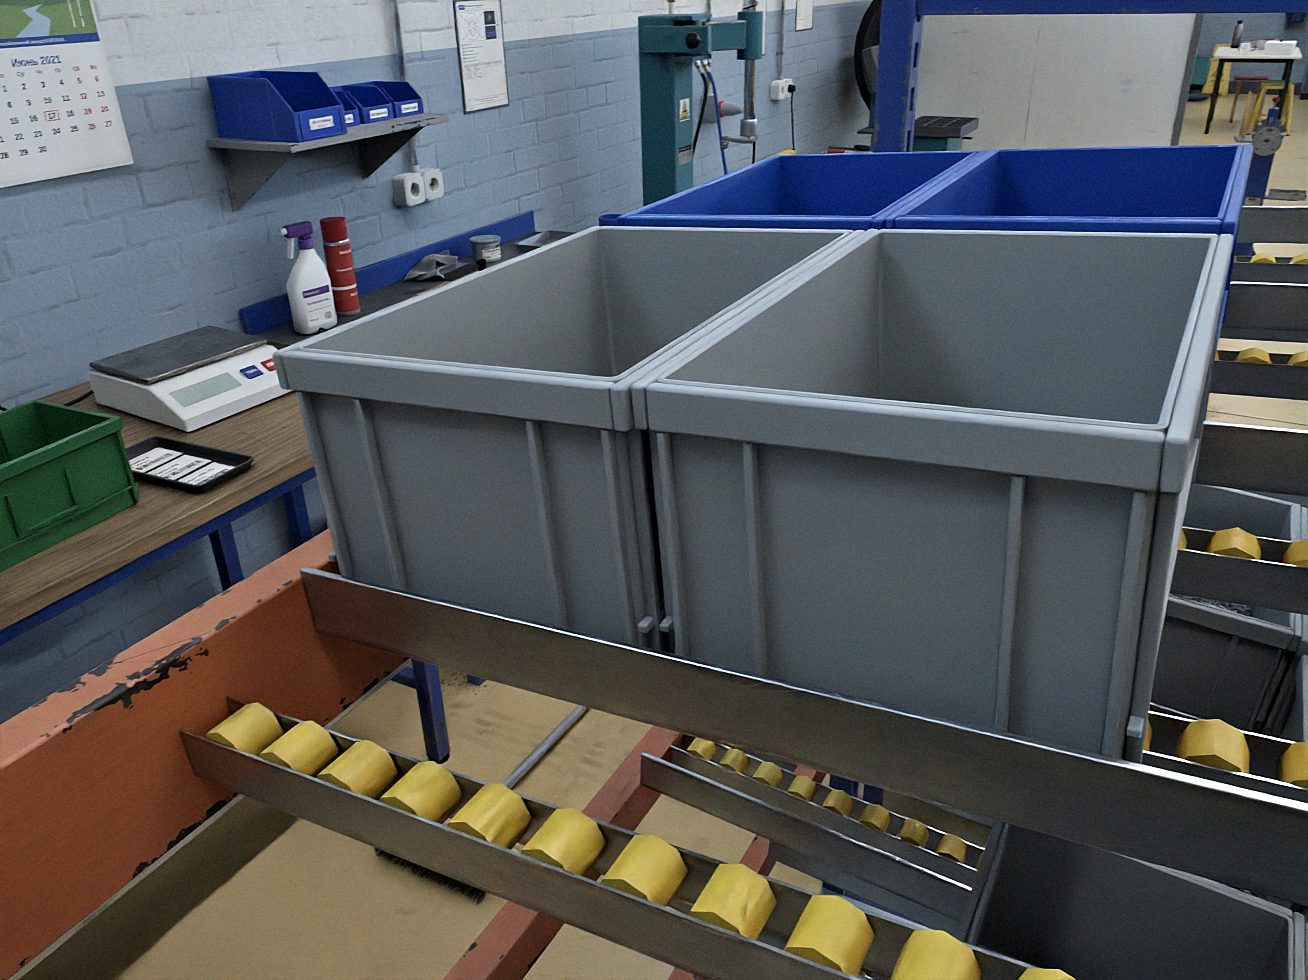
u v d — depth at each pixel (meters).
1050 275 0.593
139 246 2.258
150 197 2.258
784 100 5.162
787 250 0.661
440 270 3.005
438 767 0.438
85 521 1.565
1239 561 0.540
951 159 0.904
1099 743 0.382
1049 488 0.352
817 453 0.390
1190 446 0.335
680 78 3.514
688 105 3.600
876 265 0.635
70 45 2.036
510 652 0.480
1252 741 0.418
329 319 2.557
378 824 0.432
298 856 2.163
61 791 0.437
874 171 0.941
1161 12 1.090
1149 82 5.867
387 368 0.467
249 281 2.533
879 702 0.393
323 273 2.513
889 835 0.935
